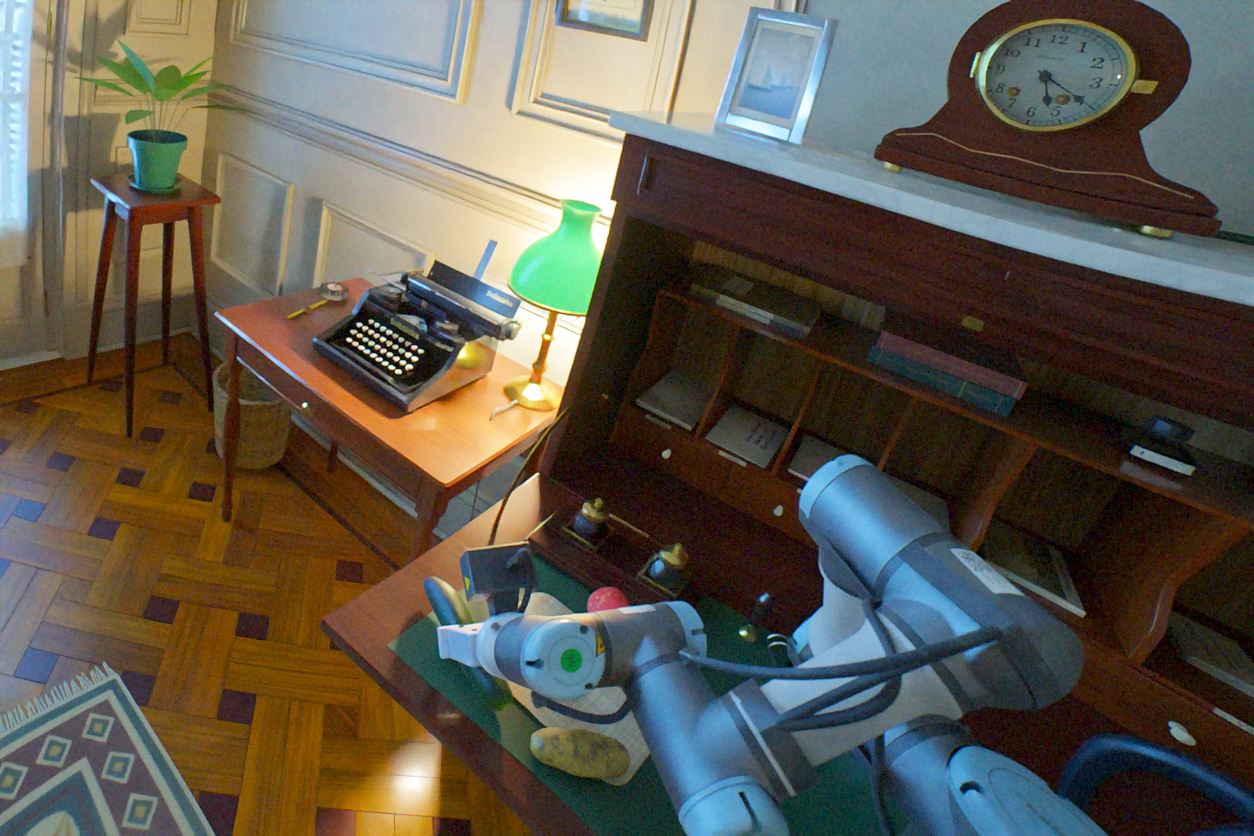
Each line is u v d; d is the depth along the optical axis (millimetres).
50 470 1796
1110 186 607
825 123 1078
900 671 321
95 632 1303
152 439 2046
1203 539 610
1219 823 579
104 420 2087
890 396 960
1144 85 578
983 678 320
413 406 1283
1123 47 584
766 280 1119
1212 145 722
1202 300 469
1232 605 711
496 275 1650
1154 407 732
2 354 2262
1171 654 657
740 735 348
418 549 1187
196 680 1240
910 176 774
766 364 1123
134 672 1226
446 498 1163
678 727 371
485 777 536
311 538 1746
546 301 1256
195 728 1129
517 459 1628
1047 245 519
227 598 1487
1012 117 667
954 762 415
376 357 1459
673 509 966
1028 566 741
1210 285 454
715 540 895
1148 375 491
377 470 1254
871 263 656
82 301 2368
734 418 1084
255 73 2313
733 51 1192
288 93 2187
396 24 1820
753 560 852
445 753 1149
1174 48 570
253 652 1342
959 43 699
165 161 1972
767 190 738
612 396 1128
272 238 2319
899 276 631
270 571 1602
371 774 1090
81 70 2133
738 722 355
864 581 402
